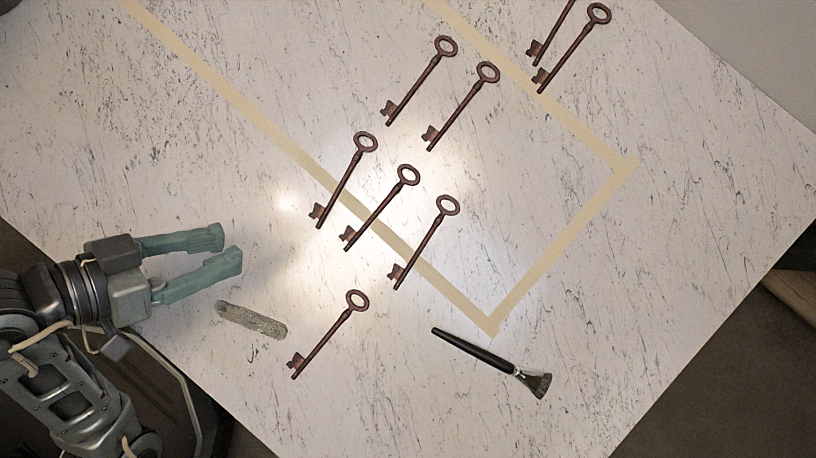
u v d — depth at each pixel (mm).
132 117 848
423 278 840
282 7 853
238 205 844
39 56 851
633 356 836
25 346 562
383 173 845
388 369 836
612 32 851
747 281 839
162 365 1340
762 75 819
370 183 845
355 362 836
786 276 1435
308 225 843
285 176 845
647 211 843
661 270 840
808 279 1434
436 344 837
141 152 847
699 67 849
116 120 848
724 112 847
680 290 839
